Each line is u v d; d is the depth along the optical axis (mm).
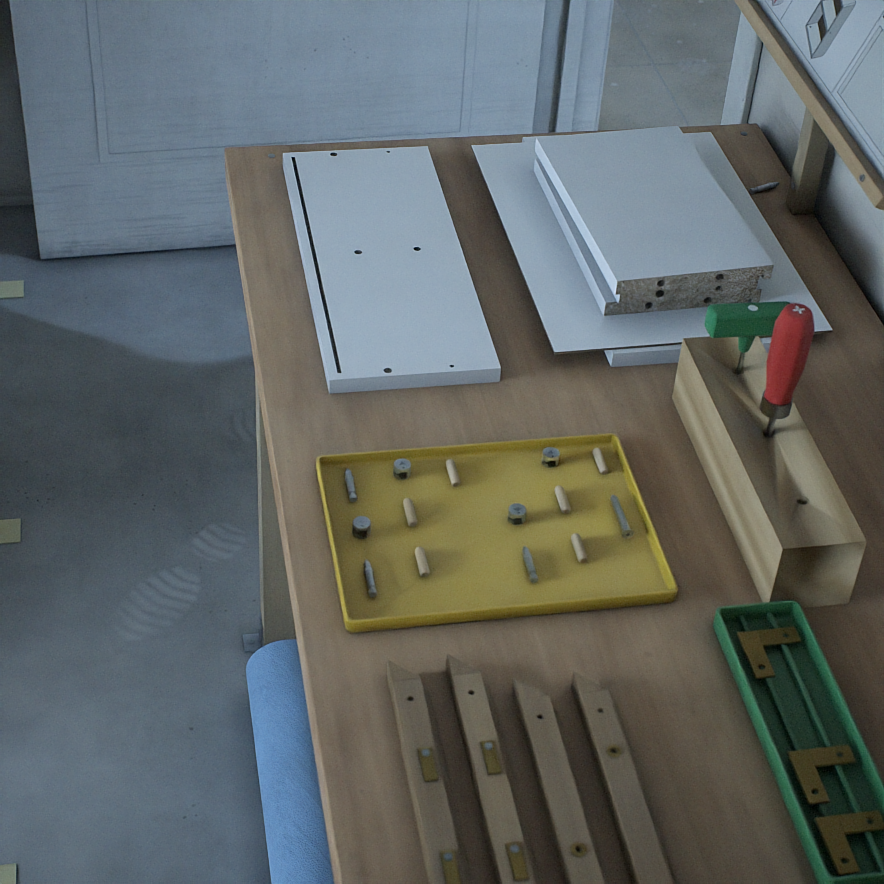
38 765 2180
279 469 1467
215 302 2970
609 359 1607
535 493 1456
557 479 1472
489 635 1330
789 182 1877
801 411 1567
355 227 1734
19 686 2279
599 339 1604
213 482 2611
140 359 2835
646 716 1275
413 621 1326
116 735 2224
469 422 1530
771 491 1373
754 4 1572
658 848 1162
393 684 1263
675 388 1559
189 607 2406
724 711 1283
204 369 2824
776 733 1265
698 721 1274
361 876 1153
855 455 1522
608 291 1637
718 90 3657
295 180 1797
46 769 2175
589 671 1307
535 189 1803
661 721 1272
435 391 1561
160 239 3052
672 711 1280
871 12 1412
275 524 2191
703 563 1405
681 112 3576
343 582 1362
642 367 1605
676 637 1339
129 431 2693
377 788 1211
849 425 1555
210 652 2343
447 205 1805
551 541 1412
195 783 2171
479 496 1450
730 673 1313
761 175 1886
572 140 1791
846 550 1336
